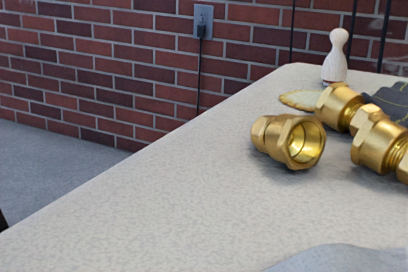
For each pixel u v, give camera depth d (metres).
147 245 0.235
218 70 1.878
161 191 0.284
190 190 0.286
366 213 0.269
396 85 0.499
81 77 2.208
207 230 0.248
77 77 2.219
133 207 0.267
